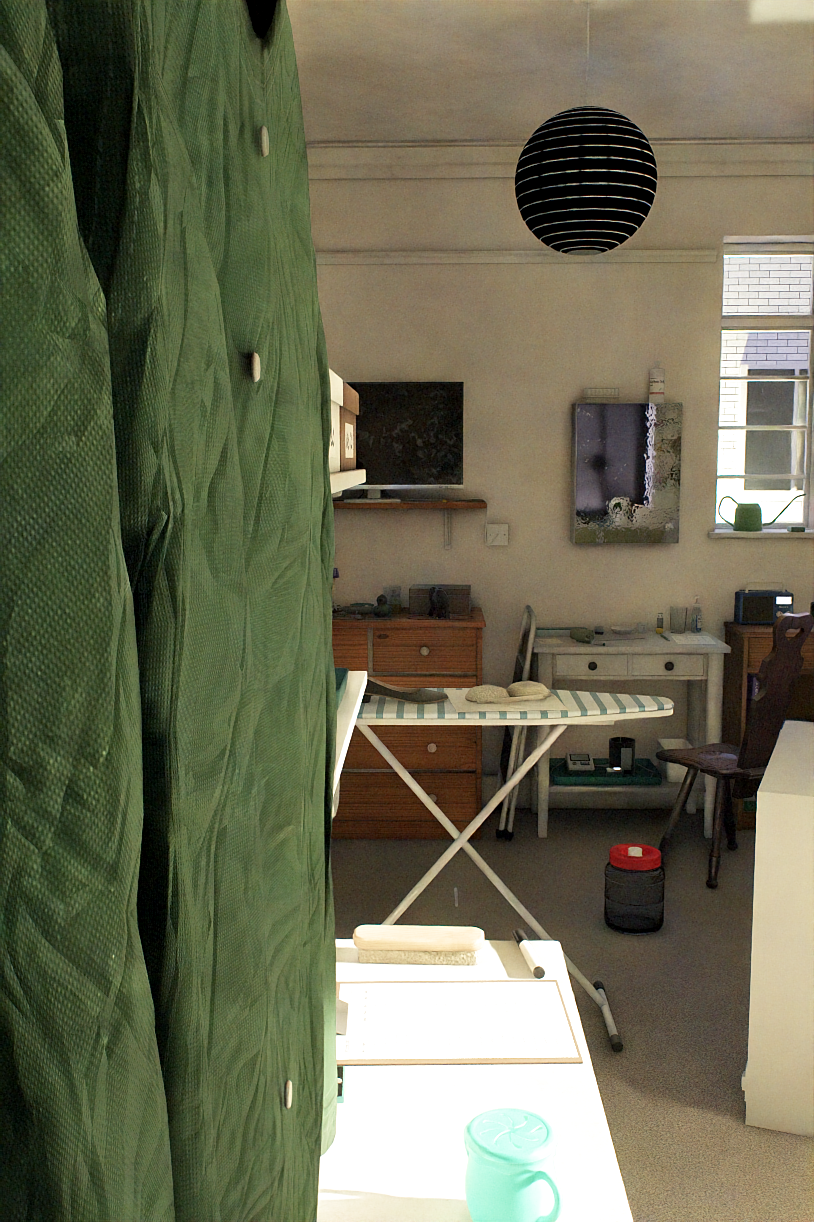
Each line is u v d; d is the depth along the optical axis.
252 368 0.401
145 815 0.252
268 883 0.477
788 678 4.020
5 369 0.181
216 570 0.312
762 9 3.314
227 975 0.357
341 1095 1.357
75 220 0.197
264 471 0.433
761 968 2.616
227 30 0.352
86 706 0.200
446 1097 1.369
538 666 4.599
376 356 4.881
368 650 4.603
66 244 0.187
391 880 4.222
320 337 0.622
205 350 0.301
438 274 4.834
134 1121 0.225
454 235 4.813
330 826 0.621
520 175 3.181
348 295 4.852
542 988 1.641
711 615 4.985
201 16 0.330
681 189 4.770
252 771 0.358
